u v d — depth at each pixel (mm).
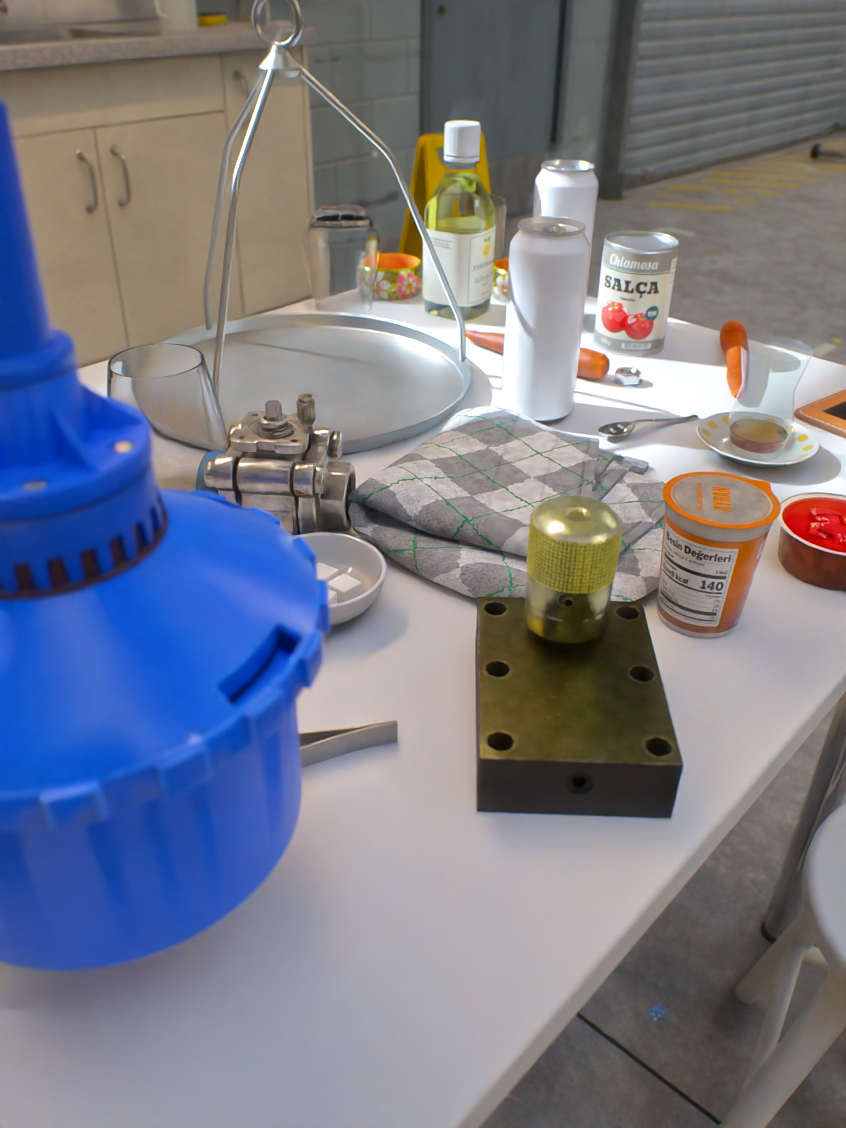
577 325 800
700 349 1007
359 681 549
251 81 2571
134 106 2354
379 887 430
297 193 2833
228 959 398
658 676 499
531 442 740
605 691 488
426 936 409
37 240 2304
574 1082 1101
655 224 4500
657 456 795
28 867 303
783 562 653
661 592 593
